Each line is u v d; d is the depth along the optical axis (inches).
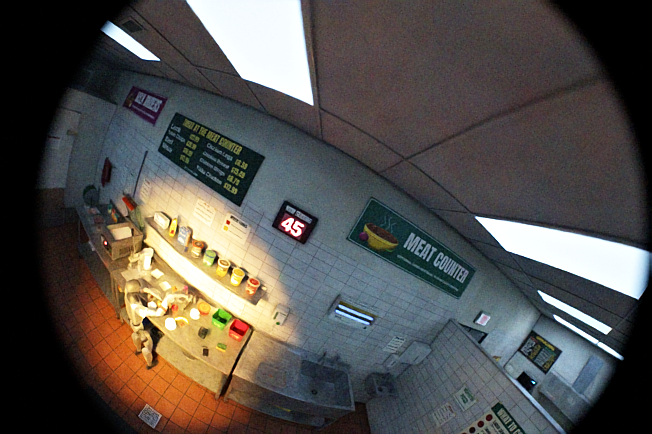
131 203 40.85
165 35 11.84
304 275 64.03
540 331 81.81
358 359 72.48
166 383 32.02
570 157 7.32
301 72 22.51
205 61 25.08
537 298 62.28
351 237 63.13
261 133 55.60
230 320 62.46
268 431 40.73
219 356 43.32
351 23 10.49
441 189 39.63
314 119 42.08
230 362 44.04
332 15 9.98
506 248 41.80
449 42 8.06
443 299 71.27
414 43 10.13
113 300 32.32
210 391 44.46
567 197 10.80
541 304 66.04
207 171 54.93
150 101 44.46
